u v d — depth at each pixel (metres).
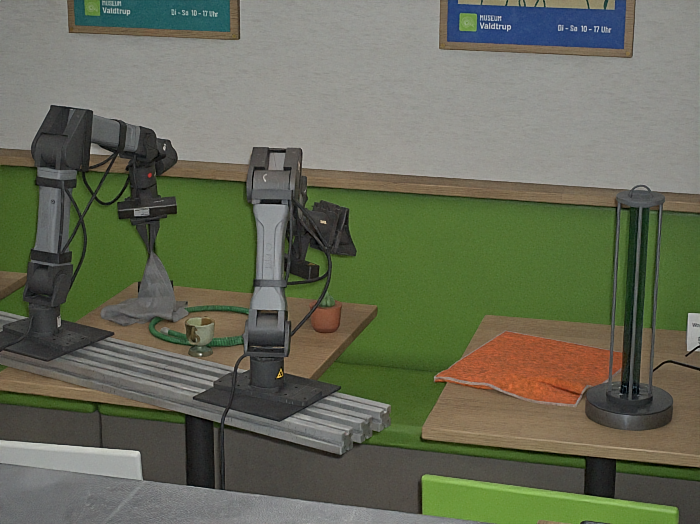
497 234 3.814
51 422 3.878
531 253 3.804
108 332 3.218
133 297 3.599
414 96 3.840
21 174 4.118
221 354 3.230
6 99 4.140
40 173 3.135
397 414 3.665
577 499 2.394
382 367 3.969
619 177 3.759
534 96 3.761
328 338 3.329
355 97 3.881
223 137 4.004
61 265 3.153
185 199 4.011
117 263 4.113
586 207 3.738
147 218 3.397
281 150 2.972
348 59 3.860
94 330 3.230
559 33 3.681
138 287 3.542
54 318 3.161
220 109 3.986
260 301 2.863
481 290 3.864
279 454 3.731
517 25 3.703
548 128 3.773
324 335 3.348
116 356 3.101
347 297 3.965
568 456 3.503
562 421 2.887
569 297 3.808
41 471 0.641
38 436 3.899
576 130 3.756
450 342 3.923
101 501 0.614
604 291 3.781
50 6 4.034
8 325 3.233
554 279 3.806
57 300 3.145
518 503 2.428
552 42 3.692
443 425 2.867
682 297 3.733
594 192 3.725
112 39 4.013
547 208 3.763
